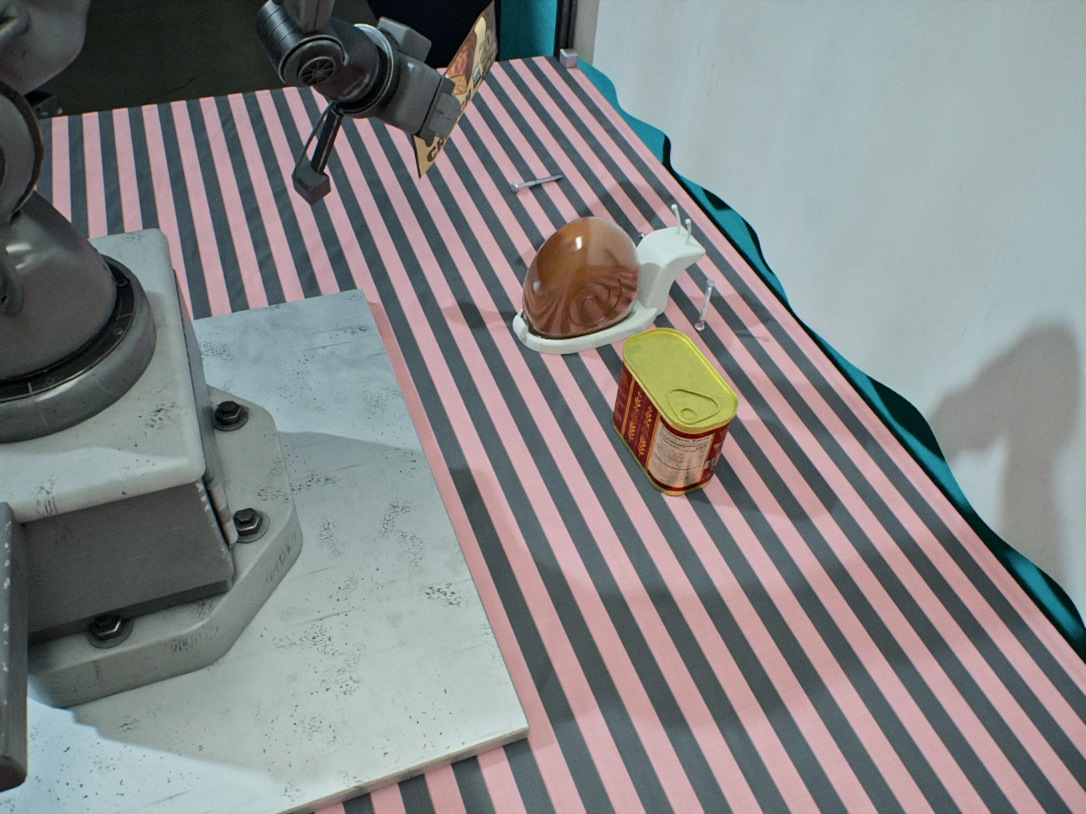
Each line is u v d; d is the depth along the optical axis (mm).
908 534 656
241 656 542
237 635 548
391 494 634
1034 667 586
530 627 585
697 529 648
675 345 666
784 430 722
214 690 526
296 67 597
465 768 519
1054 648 597
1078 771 538
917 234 673
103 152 946
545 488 666
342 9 3097
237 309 784
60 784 483
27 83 354
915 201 663
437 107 742
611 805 509
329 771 498
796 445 711
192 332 577
